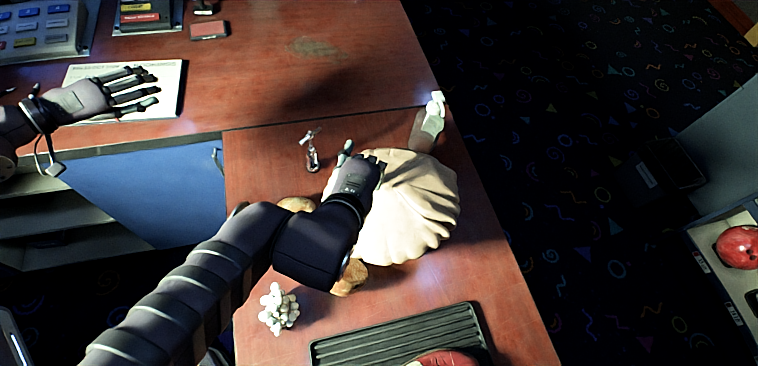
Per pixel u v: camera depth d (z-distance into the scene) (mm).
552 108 2375
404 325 721
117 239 1512
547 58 2634
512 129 2240
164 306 259
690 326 1721
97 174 979
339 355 687
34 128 561
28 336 1390
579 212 1985
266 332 696
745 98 1657
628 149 2268
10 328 597
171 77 973
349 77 1066
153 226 1312
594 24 2932
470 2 2883
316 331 707
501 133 2212
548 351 736
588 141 2263
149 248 1509
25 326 1406
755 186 1676
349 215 421
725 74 2808
